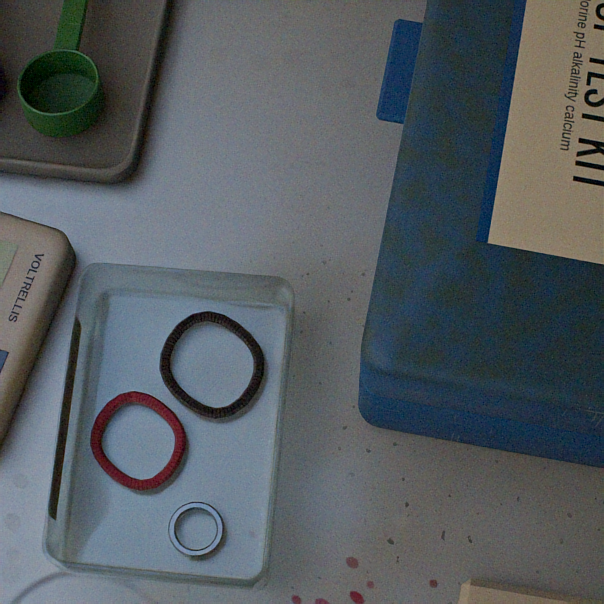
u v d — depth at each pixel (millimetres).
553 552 568
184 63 636
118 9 641
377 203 614
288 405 589
